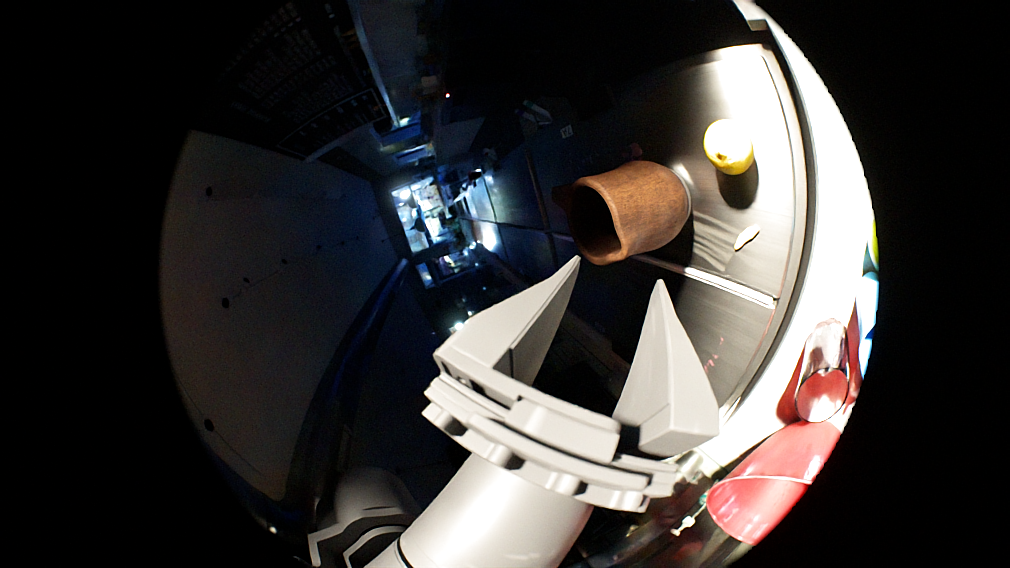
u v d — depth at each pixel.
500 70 1.438
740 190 0.144
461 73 1.334
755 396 0.140
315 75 0.652
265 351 0.825
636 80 0.209
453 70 1.295
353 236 3.783
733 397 0.213
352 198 4.094
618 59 0.709
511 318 0.072
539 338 0.086
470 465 0.053
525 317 0.073
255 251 0.944
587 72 0.967
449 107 1.752
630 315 0.465
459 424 0.052
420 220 5.919
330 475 0.564
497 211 1.227
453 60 1.247
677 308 0.319
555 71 1.197
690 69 0.109
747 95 0.065
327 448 0.745
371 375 2.631
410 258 7.297
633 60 0.638
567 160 0.460
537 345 0.087
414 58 1.225
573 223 0.273
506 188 0.931
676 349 0.056
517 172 0.750
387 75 1.358
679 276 0.296
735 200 0.157
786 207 0.085
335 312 2.361
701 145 0.169
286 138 1.126
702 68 0.094
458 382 0.058
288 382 0.971
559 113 0.548
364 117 1.993
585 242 0.271
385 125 2.393
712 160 0.135
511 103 2.054
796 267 0.094
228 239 0.531
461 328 0.069
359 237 4.115
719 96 0.102
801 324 0.076
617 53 0.680
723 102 0.102
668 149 0.221
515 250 1.193
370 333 2.467
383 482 0.061
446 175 5.895
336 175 3.269
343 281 2.891
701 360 0.277
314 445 0.669
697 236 0.238
